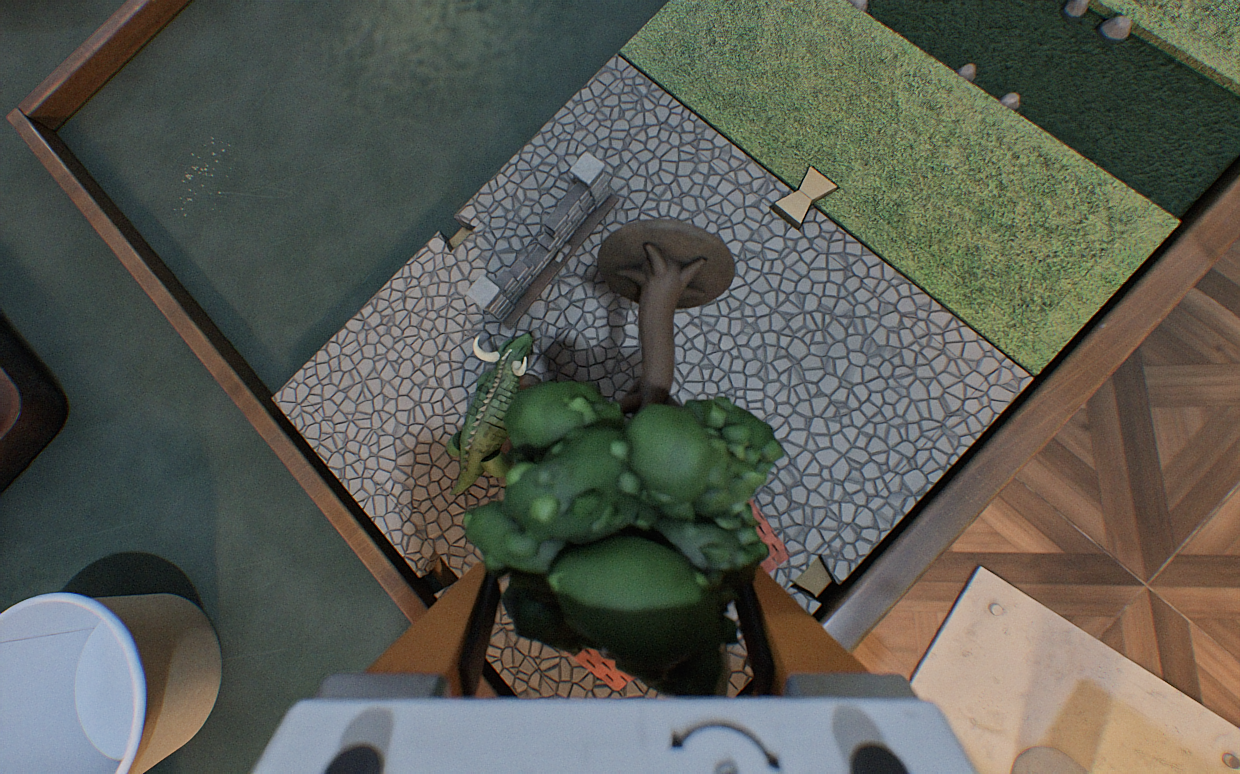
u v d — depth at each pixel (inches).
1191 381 37.76
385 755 2.42
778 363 11.43
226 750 12.36
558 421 4.29
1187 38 11.46
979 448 10.67
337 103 15.07
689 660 4.10
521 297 12.39
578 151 12.93
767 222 12.00
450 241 13.59
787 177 12.11
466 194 14.03
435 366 12.46
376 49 15.21
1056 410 10.48
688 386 11.60
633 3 14.35
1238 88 11.23
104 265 15.18
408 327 12.72
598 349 12.01
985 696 35.72
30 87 16.72
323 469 12.75
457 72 14.72
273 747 2.45
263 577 12.96
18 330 15.19
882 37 12.39
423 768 2.37
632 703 2.65
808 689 3.44
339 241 14.29
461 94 14.58
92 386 14.54
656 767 2.38
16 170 16.22
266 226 14.68
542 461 4.10
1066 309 10.85
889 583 10.35
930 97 11.99
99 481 14.01
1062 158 11.38
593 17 14.44
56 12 17.13
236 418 13.80
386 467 12.20
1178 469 36.94
